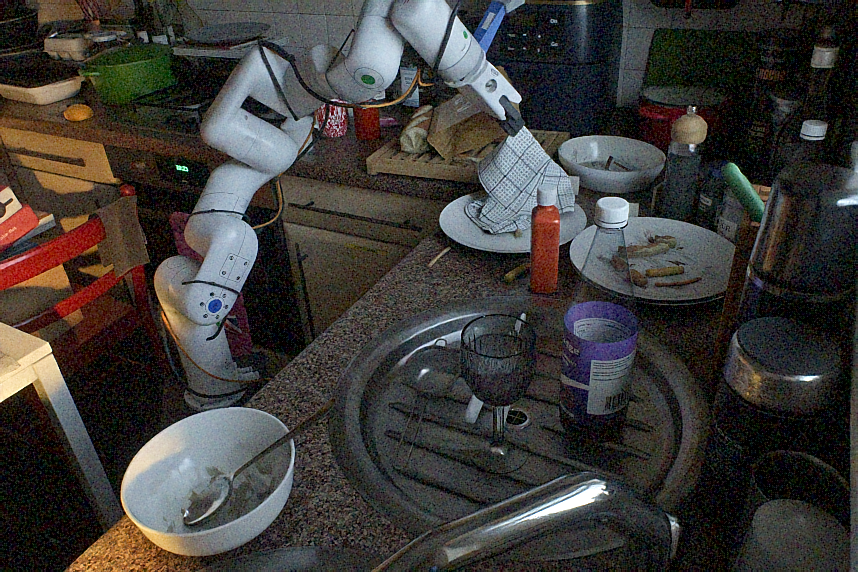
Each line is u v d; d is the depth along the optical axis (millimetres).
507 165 1154
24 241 1713
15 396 2087
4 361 1212
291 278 1788
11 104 2081
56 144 1976
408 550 371
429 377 876
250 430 711
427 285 1034
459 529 375
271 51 1121
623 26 1623
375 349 895
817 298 580
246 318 1904
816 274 570
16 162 2129
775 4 1456
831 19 1422
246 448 715
